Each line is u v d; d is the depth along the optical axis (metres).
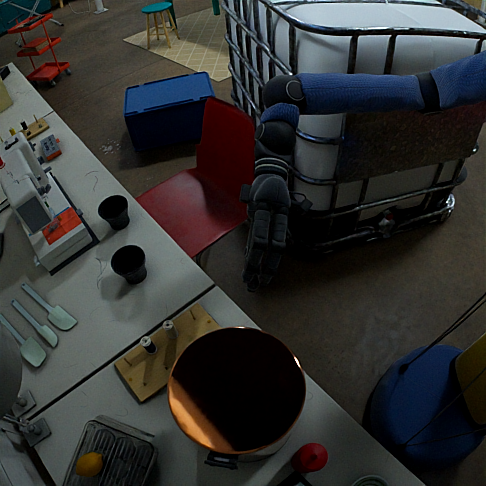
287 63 1.214
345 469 0.682
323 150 1.342
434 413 1.205
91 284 1.004
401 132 1.284
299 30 1.074
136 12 4.547
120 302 0.965
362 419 1.397
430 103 0.784
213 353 0.570
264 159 0.660
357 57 1.028
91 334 0.915
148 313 0.941
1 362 0.293
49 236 1.022
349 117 1.173
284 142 0.666
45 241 1.013
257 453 0.530
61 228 1.035
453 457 1.092
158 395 0.815
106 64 3.459
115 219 1.050
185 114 2.323
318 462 0.552
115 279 1.008
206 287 0.973
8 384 0.303
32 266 1.058
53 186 1.150
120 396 0.817
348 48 1.009
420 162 1.454
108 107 2.893
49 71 3.391
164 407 0.798
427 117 1.247
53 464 0.714
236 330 0.592
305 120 1.276
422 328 1.601
